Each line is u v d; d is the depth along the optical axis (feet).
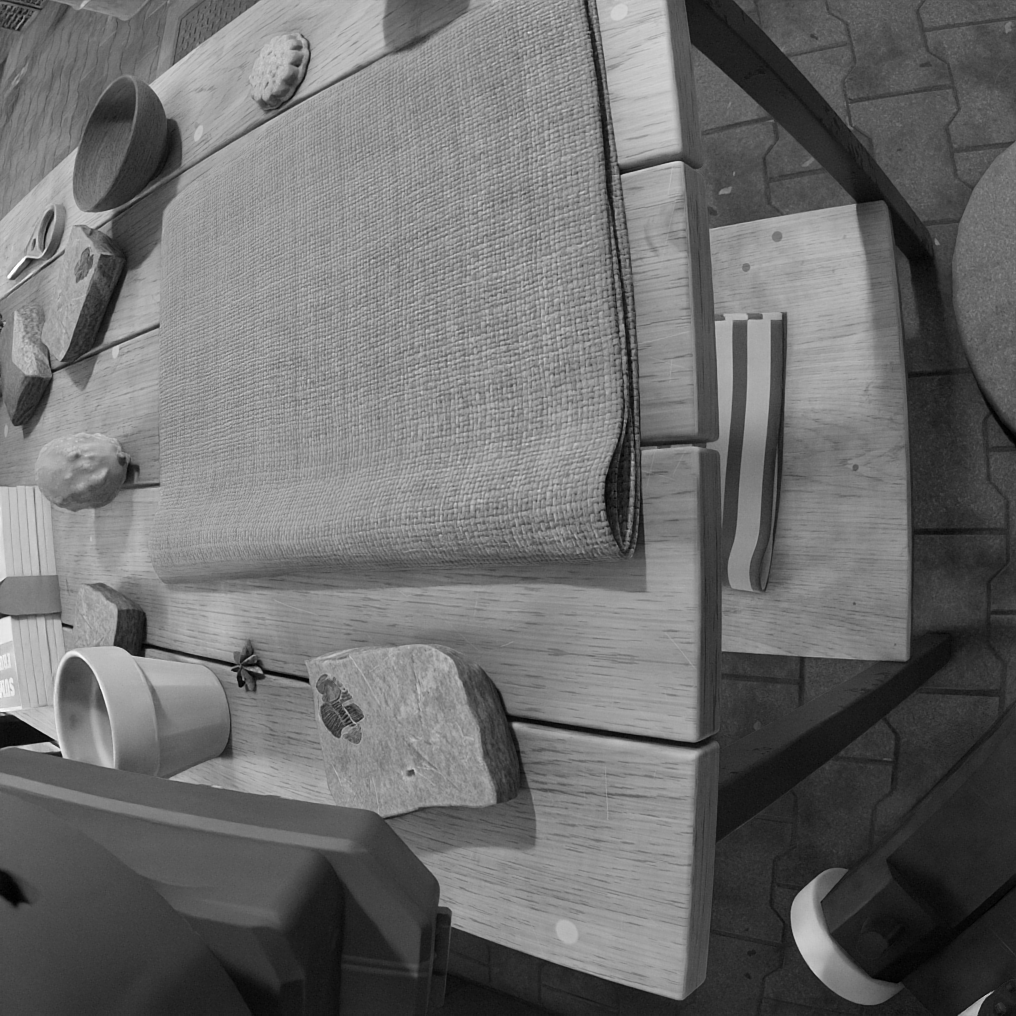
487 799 1.225
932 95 3.161
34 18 11.519
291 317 1.651
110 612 2.020
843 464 2.758
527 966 4.613
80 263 2.202
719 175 3.882
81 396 2.369
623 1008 4.185
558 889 1.255
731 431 3.006
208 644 1.879
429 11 1.447
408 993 0.495
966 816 2.579
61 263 2.547
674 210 1.134
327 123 1.587
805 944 2.949
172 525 1.862
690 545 1.124
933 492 3.272
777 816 3.696
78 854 0.306
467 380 1.351
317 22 1.672
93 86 8.998
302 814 0.547
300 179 1.644
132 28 8.407
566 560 1.200
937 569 3.260
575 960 1.232
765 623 2.939
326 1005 0.446
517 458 1.258
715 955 3.856
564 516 1.159
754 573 2.882
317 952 0.415
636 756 1.173
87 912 0.274
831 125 2.189
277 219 1.694
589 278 1.194
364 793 1.398
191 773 1.949
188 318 1.916
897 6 3.207
